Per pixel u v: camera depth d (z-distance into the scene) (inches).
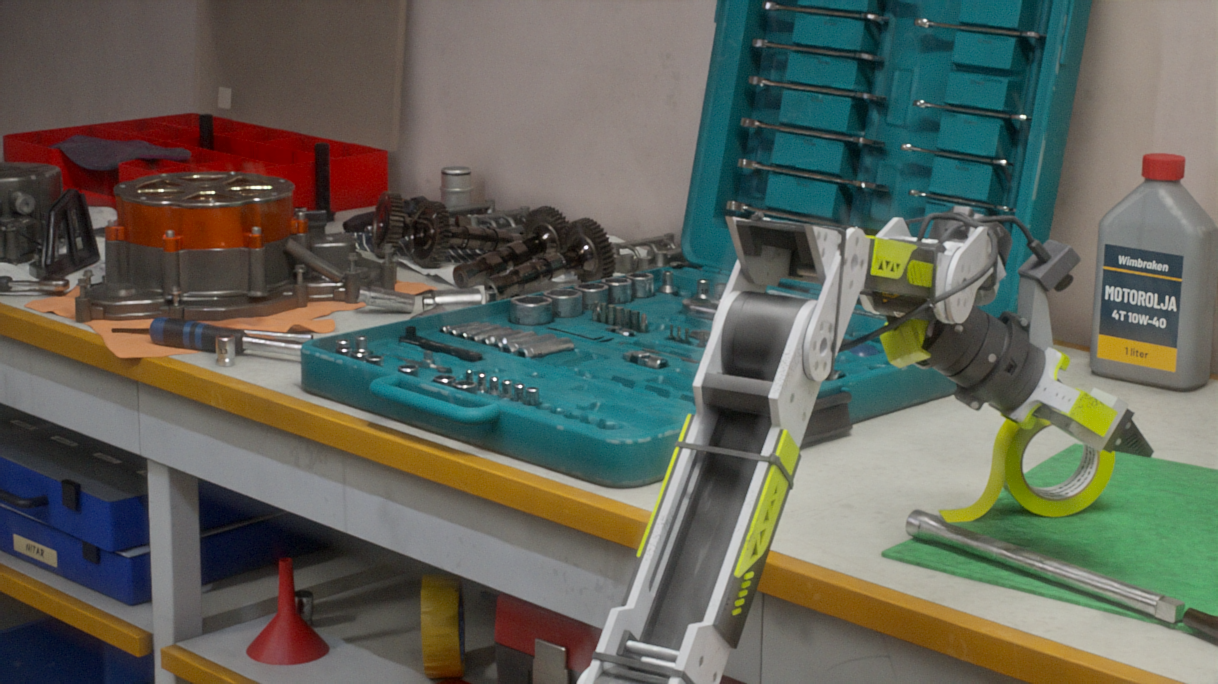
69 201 109.27
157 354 94.38
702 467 57.94
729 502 57.61
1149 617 66.66
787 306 57.66
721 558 56.91
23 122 154.56
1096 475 75.25
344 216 122.73
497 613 91.00
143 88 144.04
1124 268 91.13
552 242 108.89
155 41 142.31
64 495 105.52
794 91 100.51
